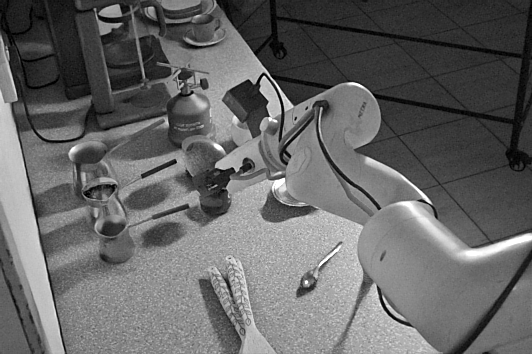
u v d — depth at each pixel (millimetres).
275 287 1425
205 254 1503
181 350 1326
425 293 692
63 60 1887
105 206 1543
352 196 840
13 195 1141
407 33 3991
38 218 1616
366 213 922
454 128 3334
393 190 927
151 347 1335
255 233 1540
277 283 1433
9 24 2306
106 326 1378
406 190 923
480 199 2972
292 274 1448
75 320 1394
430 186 3049
